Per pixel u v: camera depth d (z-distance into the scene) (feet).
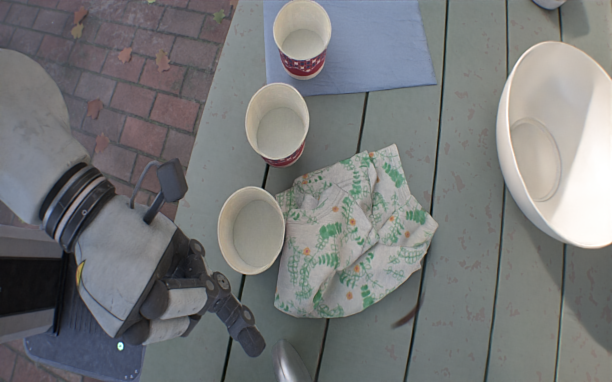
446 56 1.512
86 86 4.199
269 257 1.294
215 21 4.384
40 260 2.509
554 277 1.279
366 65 1.485
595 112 1.229
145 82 4.193
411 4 1.565
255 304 1.271
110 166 3.940
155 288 0.643
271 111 1.424
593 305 1.246
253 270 1.166
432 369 1.211
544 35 1.551
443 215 1.345
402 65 1.487
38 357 2.641
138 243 0.670
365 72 1.477
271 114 1.421
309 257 1.163
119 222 0.664
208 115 1.441
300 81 1.466
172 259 0.859
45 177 0.577
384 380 1.205
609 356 1.195
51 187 0.596
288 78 1.470
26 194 0.555
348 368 1.217
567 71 1.247
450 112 1.446
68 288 2.788
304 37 1.497
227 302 0.958
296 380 0.943
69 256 2.855
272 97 1.342
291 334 1.247
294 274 1.173
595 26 1.574
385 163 1.383
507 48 1.543
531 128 1.403
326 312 1.225
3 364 3.370
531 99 1.363
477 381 1.195
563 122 1.339
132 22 4.416
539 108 1.372
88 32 4.400
